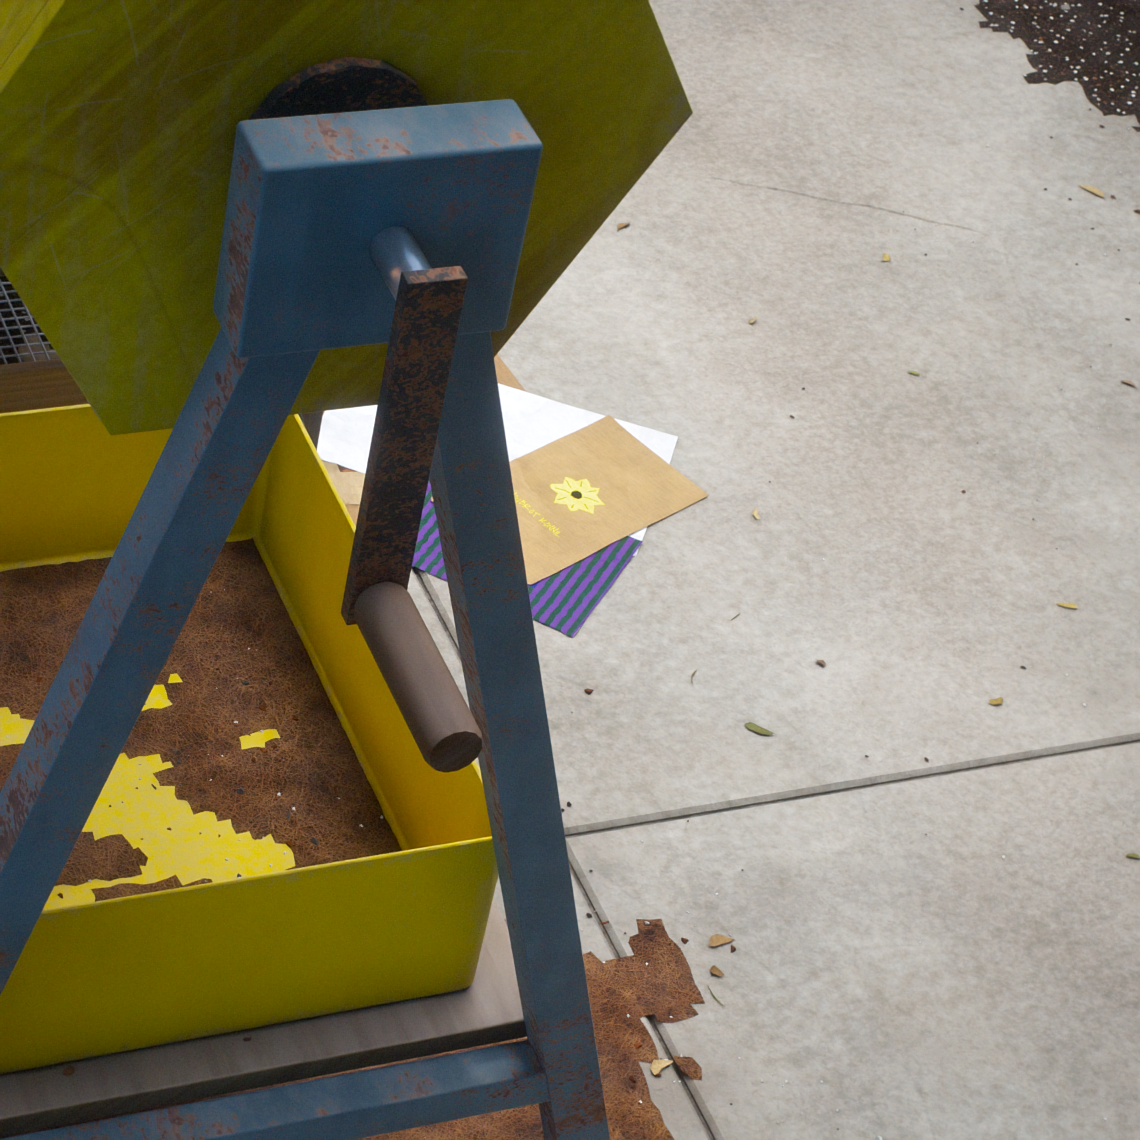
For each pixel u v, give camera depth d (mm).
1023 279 3347
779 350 3197
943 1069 2558
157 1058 2044
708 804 2730
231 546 2387
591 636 2857
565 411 3074
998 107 3574
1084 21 3726
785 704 2832
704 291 3248
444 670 1620
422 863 2018
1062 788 2809
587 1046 2098
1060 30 3705
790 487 3047
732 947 2615
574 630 2857
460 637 1836
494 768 1882
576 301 3204
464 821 2097
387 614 1642
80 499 2321
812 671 2868
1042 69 3642
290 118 1561
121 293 1658
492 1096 2103
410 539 1647
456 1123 2443
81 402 2702
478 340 1652
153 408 1717
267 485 2366
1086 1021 2618
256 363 1611
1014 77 3624
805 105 3519
